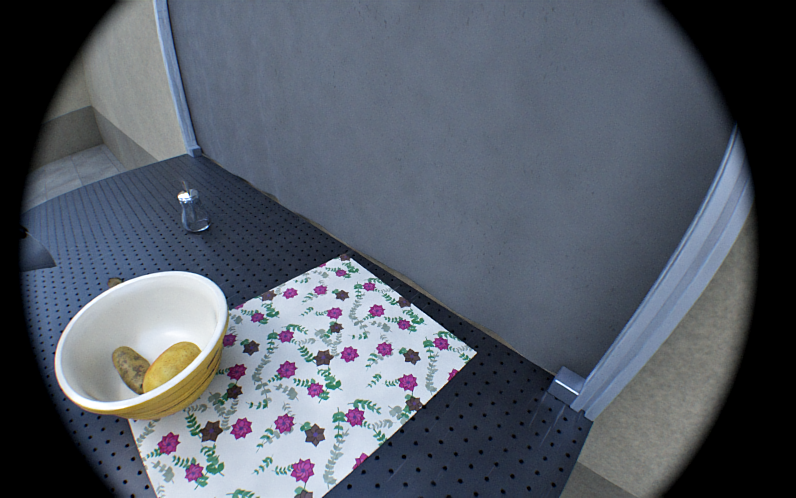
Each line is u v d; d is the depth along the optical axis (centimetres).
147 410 36.2
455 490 38.0
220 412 44.5
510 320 55.0
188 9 86.8
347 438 42.8
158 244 77.0
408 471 39.8
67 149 364.3
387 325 59.3
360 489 37.8
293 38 61.9
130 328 48.9
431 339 57.1
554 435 43.7
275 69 69.4
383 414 45.9
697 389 42.2
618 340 39.9
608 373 40.1
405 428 44.5
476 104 42.3
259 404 46.0
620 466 58.5
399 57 47.7
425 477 39.3
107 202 93.8
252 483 37.3
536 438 43.4
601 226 37.4
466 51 40.0
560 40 32.3
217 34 81.5
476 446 42.6
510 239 48.2
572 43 31.8
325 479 38.4
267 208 92.8
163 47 101.2
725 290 35.2
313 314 60.8
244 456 39.9
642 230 34.8
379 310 62.2
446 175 51.0
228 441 41.3
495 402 48.0
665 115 28.3
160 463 37.7
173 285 50.5
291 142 78.1
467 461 41.0
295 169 82.2
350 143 63.1
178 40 100.8
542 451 41.9
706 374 40.4
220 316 43.8
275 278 68.8
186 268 70.2
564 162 38.2
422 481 38.9
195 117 117.4
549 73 34.7
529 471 39.7
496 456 41.5
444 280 61.5
